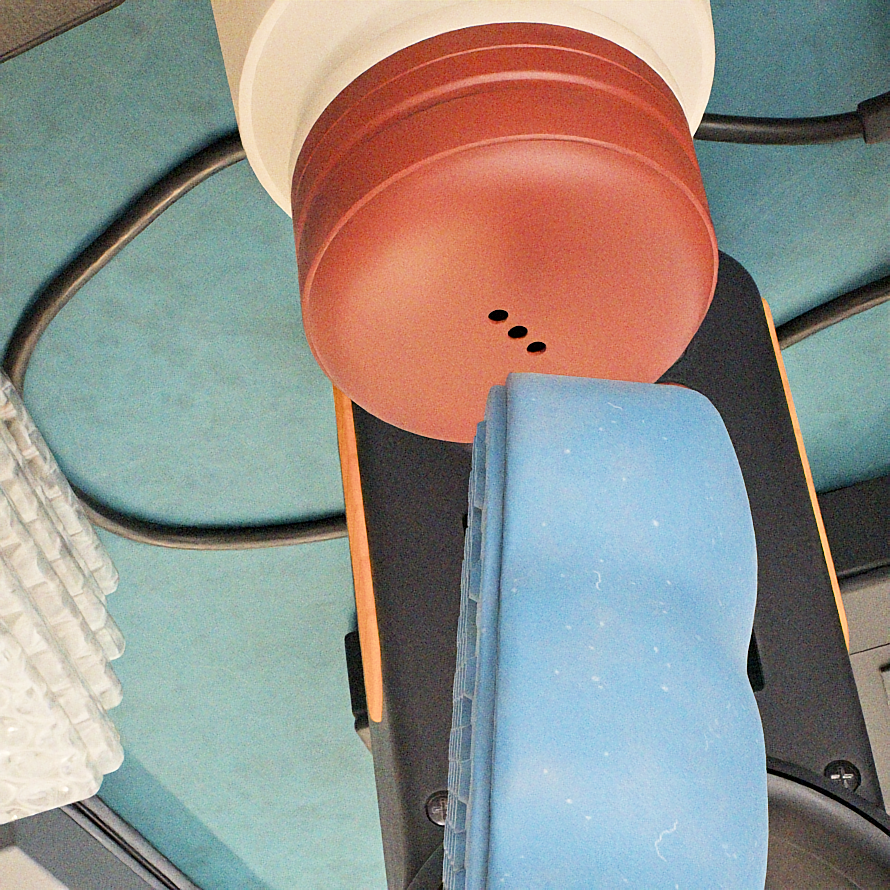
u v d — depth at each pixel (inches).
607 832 5.55
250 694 17.36
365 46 7.30
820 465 15.69
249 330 13.72
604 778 5.59
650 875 5.54
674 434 6.28
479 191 6.94
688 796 5.68
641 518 6.11
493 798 5.56
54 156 12.25
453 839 6.07
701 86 8.09
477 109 6.96
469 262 7.15
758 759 6.03
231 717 17.62
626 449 6.17
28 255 12.89
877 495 15.67
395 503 12.24
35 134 12.09
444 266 7.15
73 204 12.59
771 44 12.20
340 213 7.12
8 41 10.64
